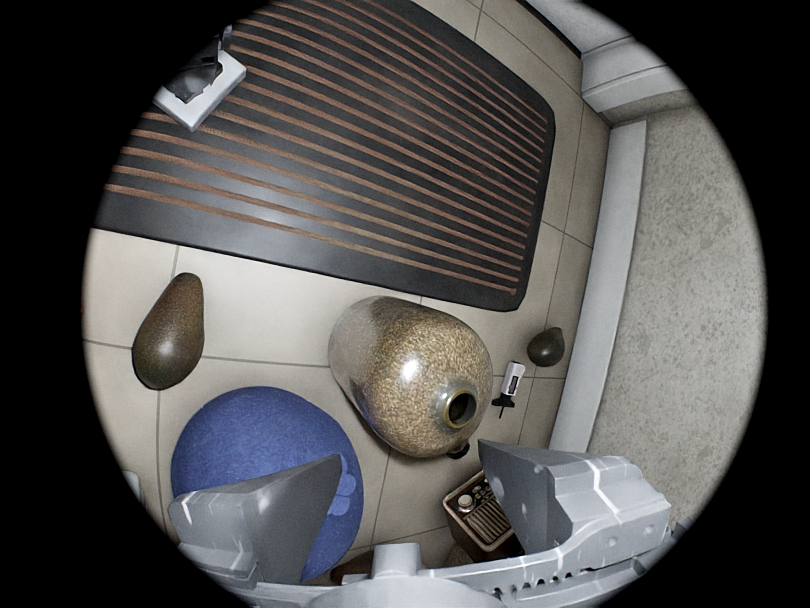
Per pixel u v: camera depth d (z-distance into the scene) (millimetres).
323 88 332
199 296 280
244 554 77
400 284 422
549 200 565
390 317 290
